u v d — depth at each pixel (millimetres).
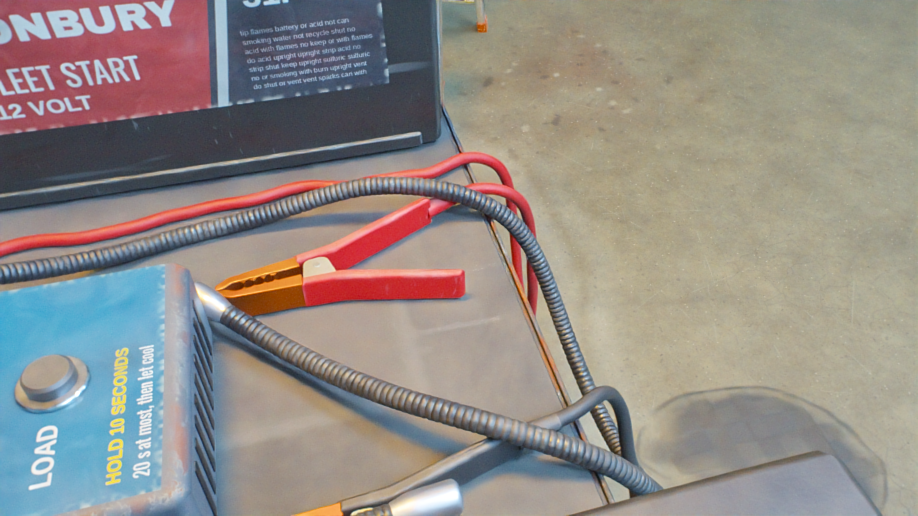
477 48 2150
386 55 576
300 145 610
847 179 1758
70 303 438
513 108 1966
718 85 2006
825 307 1519
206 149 595
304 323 517
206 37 539
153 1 517
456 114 1955
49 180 585
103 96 551
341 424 465
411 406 432
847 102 1941
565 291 1558
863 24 2164
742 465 1300
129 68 542
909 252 1610
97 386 401
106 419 388
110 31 523
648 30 2185
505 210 574
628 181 1773
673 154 1832
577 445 426
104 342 420
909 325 1488
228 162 604
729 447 1322
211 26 535
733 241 1641
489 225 580
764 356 1445
